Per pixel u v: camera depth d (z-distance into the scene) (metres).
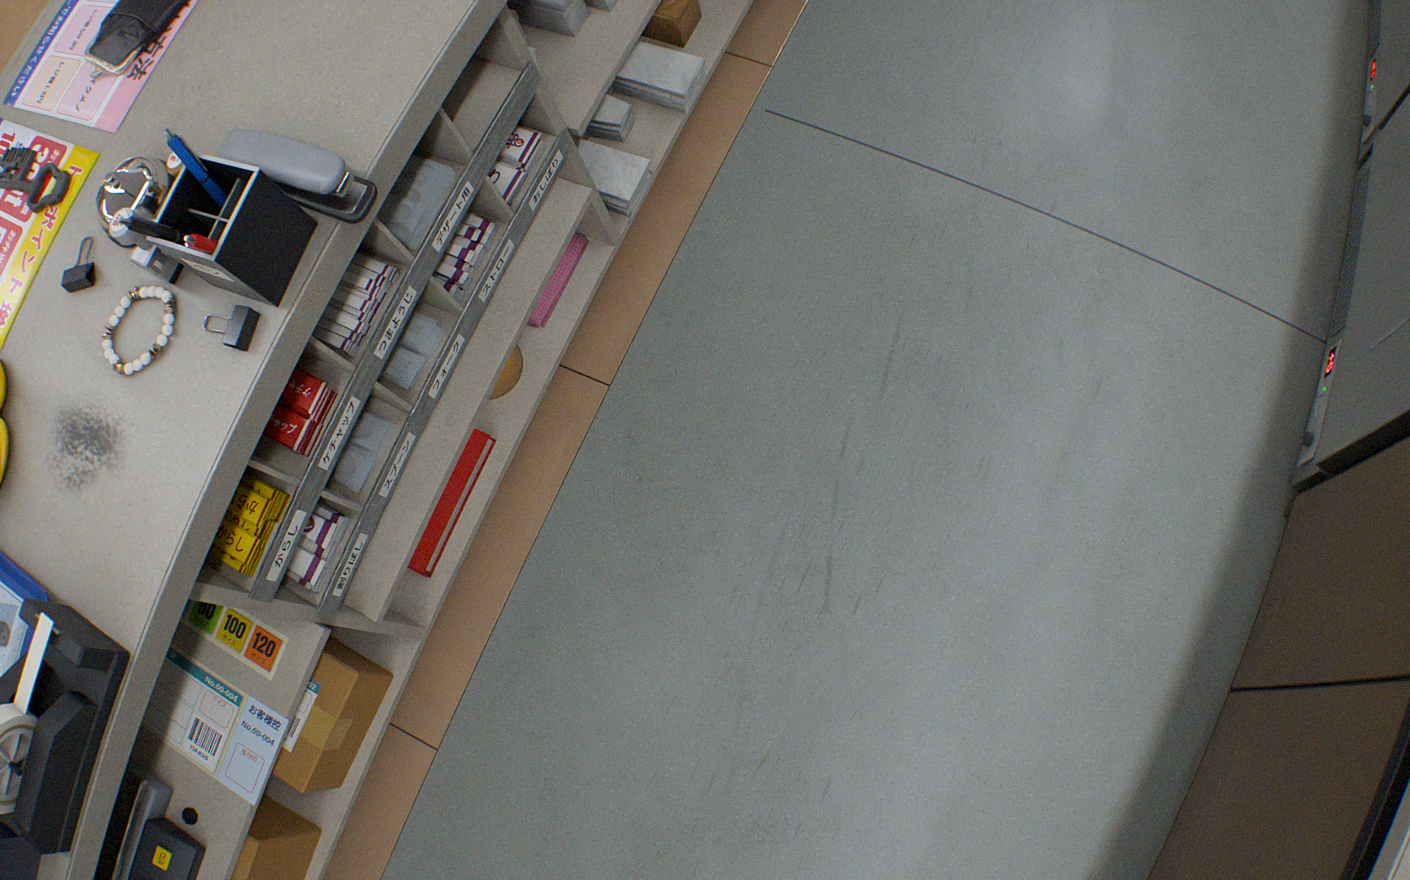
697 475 1.533
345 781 1.396
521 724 1.485
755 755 1.438
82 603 0.747
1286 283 1.486
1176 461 1.453
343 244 0.802
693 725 1.457
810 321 1.563
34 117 0.877
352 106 0.811
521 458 1.571
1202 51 1.589
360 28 0.830
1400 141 1.228
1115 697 1.393
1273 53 1.574
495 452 1.472
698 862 1.414
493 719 1.491
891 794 1.404
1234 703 1.250
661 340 1.584
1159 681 1.390
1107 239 1.536
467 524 1.454
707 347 1.573
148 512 0.756
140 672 0.741
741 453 1.533
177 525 0.750
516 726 1.485
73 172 0.845
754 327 1.571
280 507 0.981
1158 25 1.608
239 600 0.952
